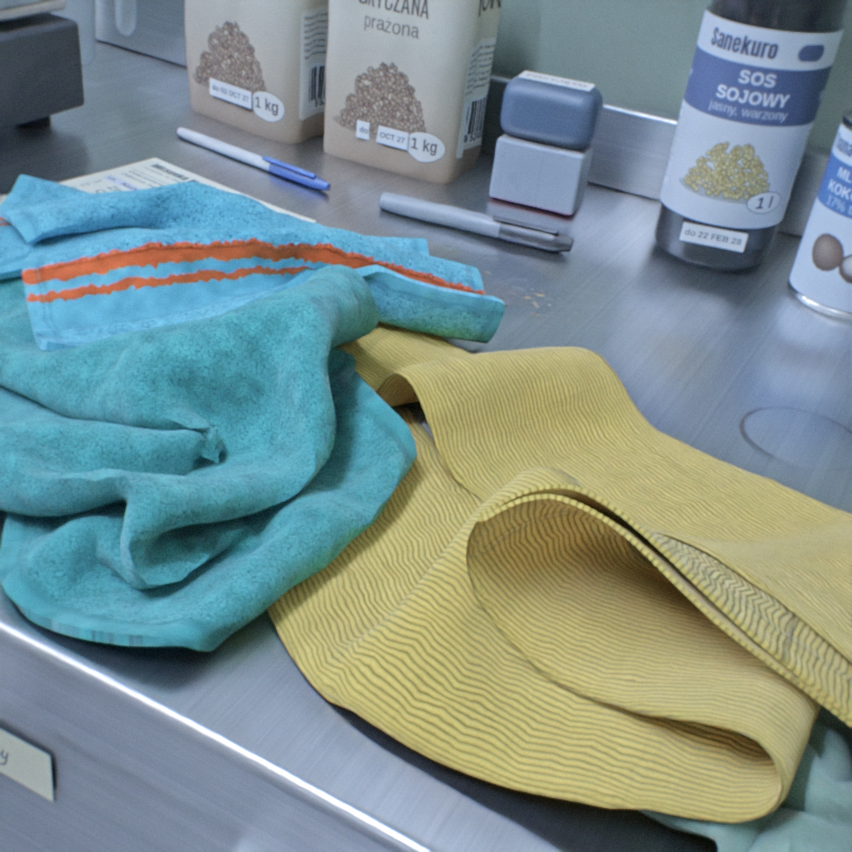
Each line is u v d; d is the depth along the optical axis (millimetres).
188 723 365
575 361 540
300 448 447
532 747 353
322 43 847
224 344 456
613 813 351
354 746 362
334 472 470
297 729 365
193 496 397
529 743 354
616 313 665
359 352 580
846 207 667
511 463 501
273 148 848
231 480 413
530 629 382
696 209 717
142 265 550
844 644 376
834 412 588
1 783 451
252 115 862
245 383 460
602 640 385
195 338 456
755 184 701
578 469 509
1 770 444
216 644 385
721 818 328
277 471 438
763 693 347
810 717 348
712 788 337
